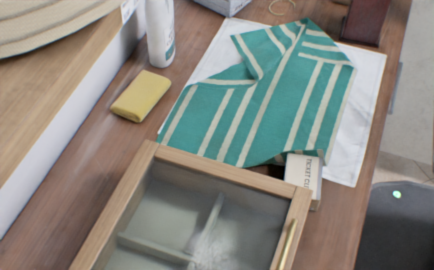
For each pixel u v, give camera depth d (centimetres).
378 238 160.4
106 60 102.3
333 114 101.9
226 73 107.1
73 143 96.2
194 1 122.8
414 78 168.3
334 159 95.4
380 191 170.9
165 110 101.8
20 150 31.4
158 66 108.2
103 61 101.1
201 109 101.8
